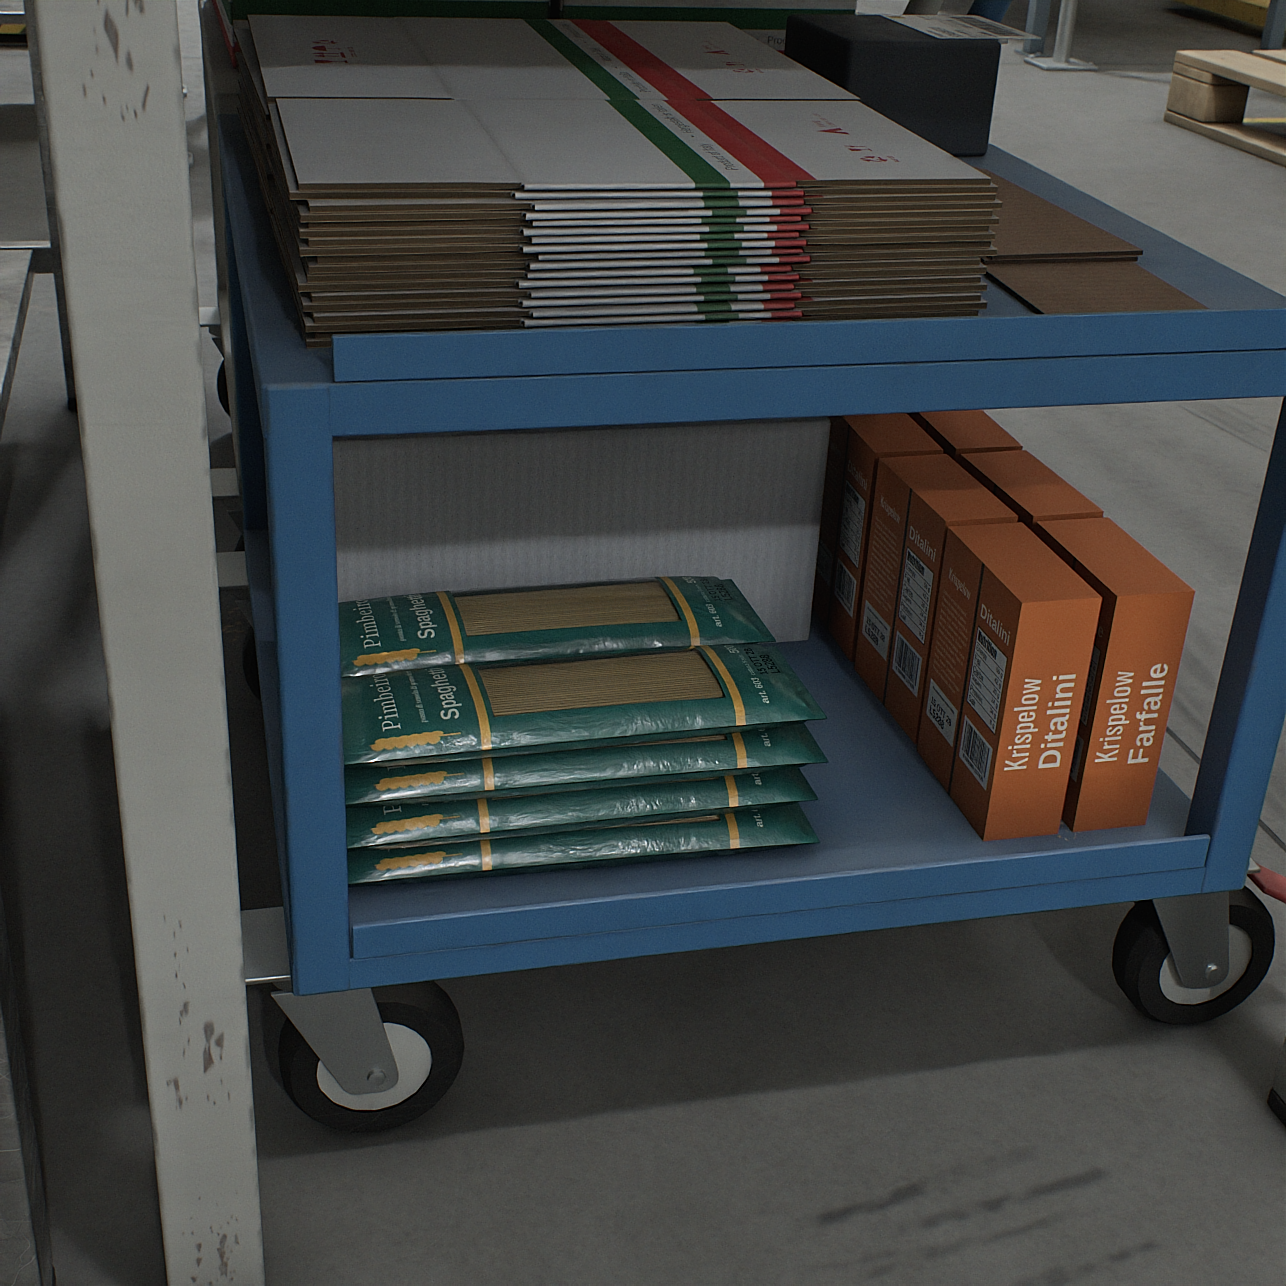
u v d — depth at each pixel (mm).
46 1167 941
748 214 787
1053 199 1093
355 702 902
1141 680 965
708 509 1138
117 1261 887
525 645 976
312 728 805
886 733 1094
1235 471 1942
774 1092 1018
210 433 1902
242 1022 776
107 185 602
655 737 915
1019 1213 944
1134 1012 1099
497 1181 946
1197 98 3660
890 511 1089
